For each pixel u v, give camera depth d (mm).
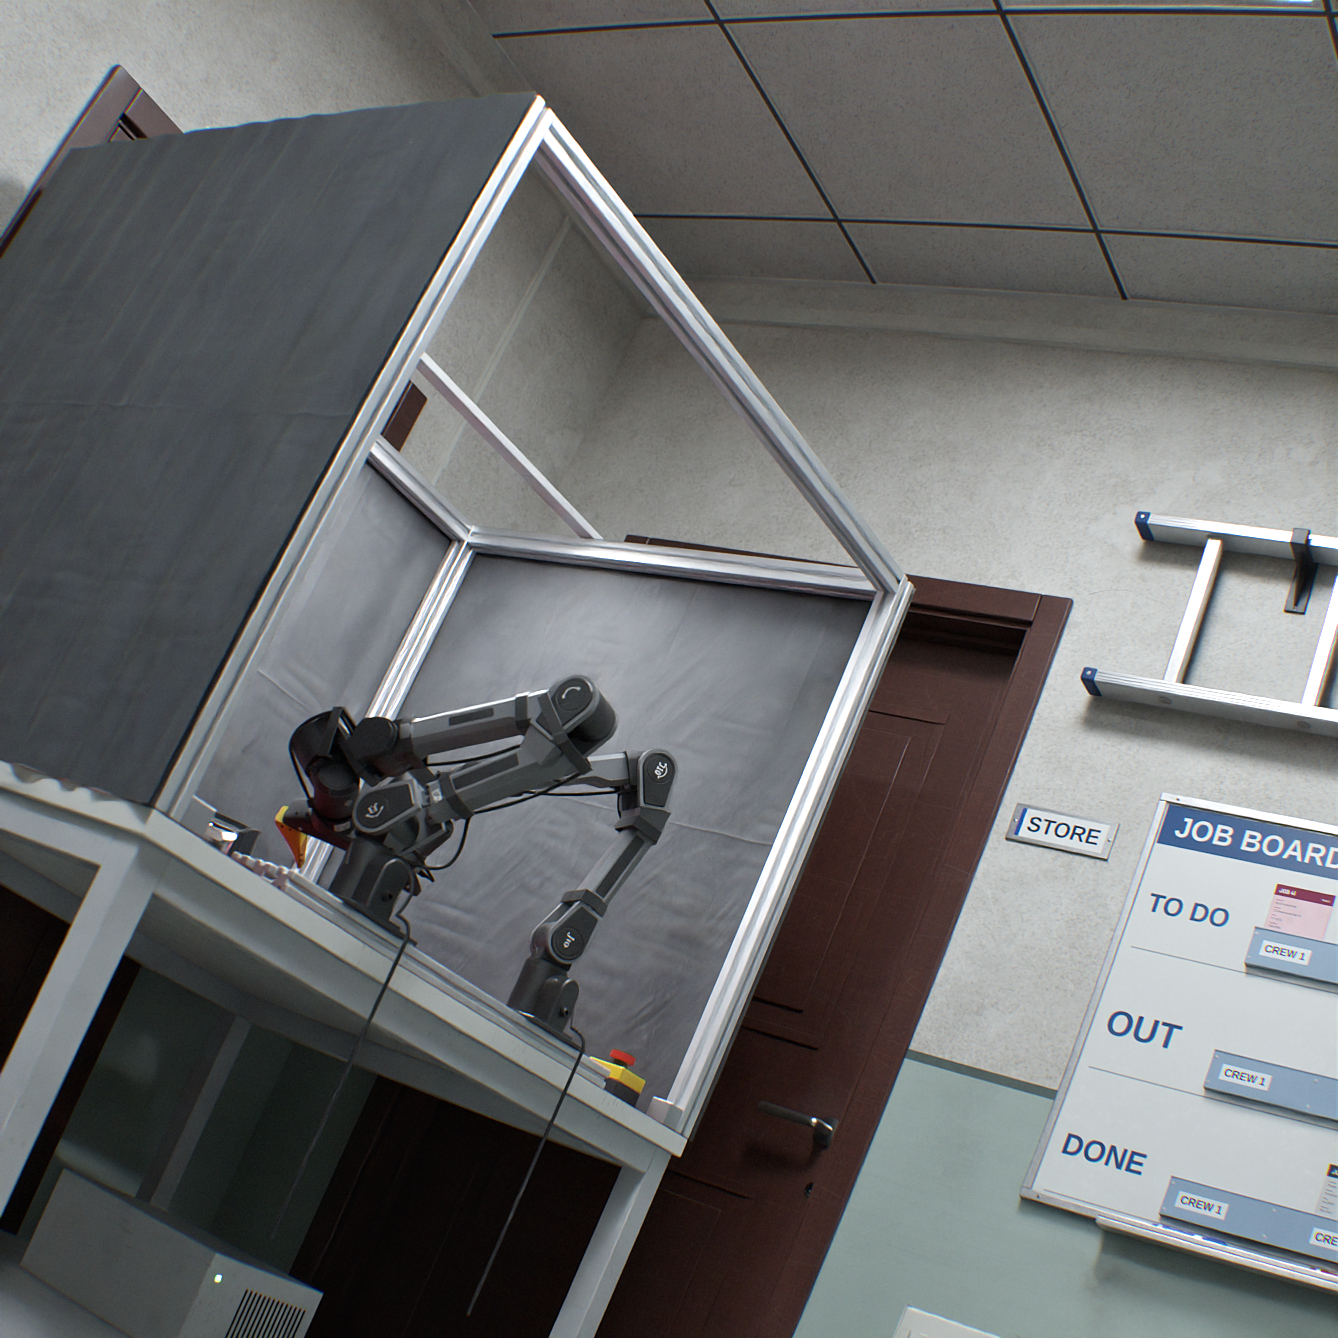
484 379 3918
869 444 3856
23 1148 1833
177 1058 3493
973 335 3850
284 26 3299
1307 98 2957
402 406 3721
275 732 3400
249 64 3249
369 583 3542
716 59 3537
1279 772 3090
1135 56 3051
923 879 3417
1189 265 3524
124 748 1983
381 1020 2249
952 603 3548
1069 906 3150
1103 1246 2828
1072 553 3499
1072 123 3287
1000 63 3216
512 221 3925
